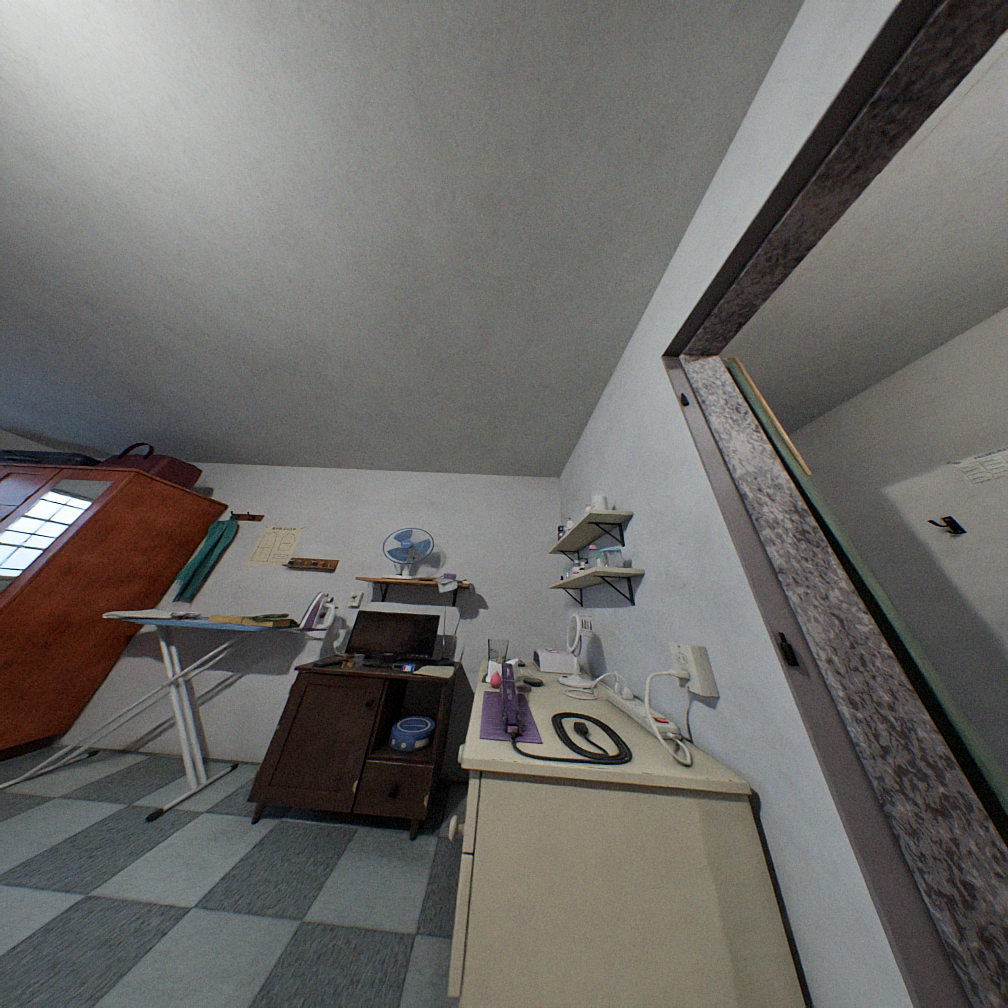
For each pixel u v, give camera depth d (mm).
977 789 343
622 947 337
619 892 360
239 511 1985
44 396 1553
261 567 1761
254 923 649
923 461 992
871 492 1124
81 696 1360
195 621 1286
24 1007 499
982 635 840
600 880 365
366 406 1467
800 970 338
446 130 600
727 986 322
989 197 643
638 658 767
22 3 496
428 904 714
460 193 690
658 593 702
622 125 580
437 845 891
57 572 1249
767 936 340
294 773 975
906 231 706
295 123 603
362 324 1033
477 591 1664
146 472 1582
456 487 2071
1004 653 802
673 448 697
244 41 517
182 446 2000
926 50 351
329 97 569
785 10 462
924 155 593
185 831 883
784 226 513
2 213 784
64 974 544
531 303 926
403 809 920
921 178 623
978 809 303
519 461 1910
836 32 400
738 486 546
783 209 498
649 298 889
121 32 516
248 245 820
